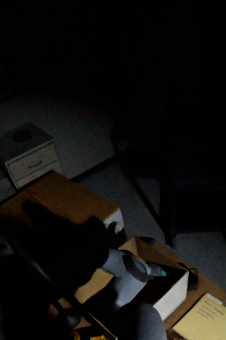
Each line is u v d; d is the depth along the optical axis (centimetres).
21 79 241.6
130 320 49.1
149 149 333.2
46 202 183.8
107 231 167.7
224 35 240.6
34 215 173.8
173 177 185.0
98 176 337.9
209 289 108.7
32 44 233.4
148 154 340.0
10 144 227.9
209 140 165.4
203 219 221.5
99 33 272.8
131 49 268.0
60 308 99.1
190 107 216.1
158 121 292.7
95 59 283.7
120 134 349.0
